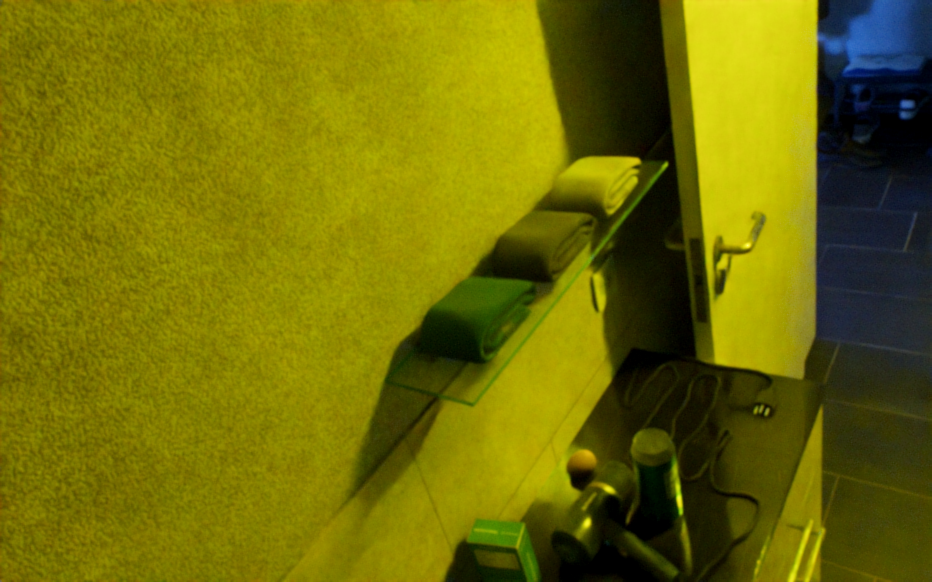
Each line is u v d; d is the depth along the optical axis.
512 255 1.072
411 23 0.934
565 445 1.424
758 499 1.236
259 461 0.829
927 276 2.863
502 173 1.142
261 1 0.751
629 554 1.167
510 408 1.239
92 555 0.683
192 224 0.721
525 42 1.146
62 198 0.620
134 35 0.651
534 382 1.294
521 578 1.149
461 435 1.132
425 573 1.104
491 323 0.952
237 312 0.778
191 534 0.768
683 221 1.410
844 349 2.651
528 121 1.182
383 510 1.004
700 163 1.337
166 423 0.727
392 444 1.014
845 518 2.112
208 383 0.761
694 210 1.385
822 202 3.447
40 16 0.588
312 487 0.901
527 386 1.276
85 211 0.637
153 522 0.730
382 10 0.890
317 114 0.830
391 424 1.006
